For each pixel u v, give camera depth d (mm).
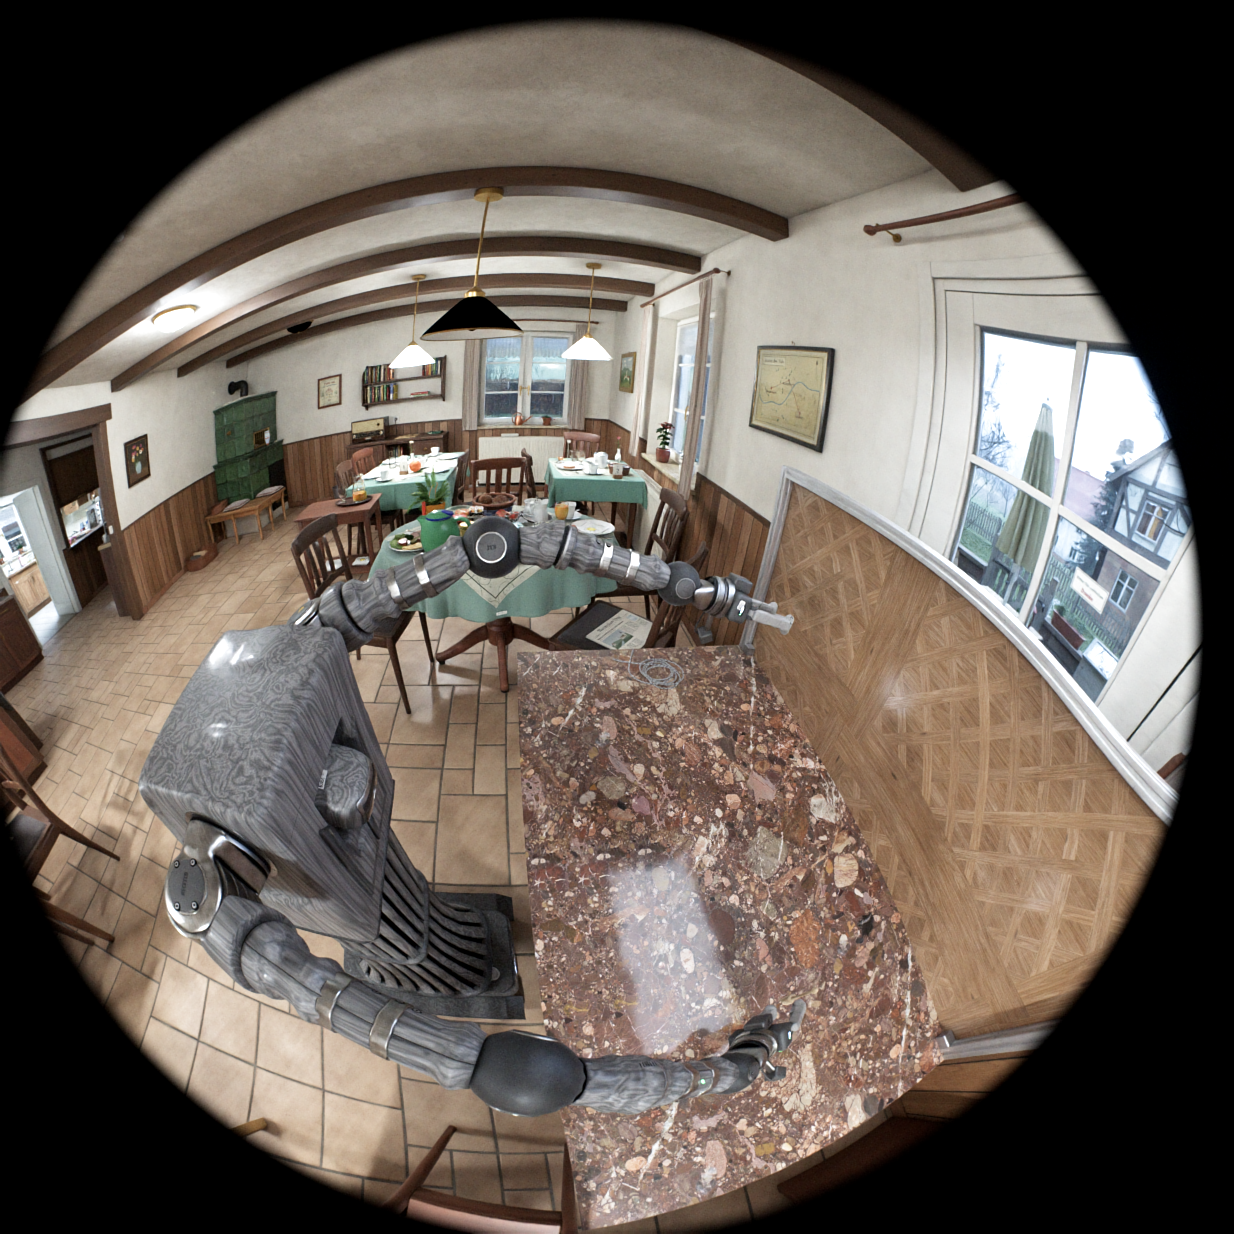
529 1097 134
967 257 326
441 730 1916
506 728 1974
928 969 381
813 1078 274
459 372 4431
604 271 2549
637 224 1454
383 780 615
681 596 664
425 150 537
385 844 567
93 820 724
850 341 980
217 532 3828
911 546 630
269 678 392
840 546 884
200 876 189
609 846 764
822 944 539
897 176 327
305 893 330
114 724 1299
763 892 664
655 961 555
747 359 1702
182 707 320
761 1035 304
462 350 4270
